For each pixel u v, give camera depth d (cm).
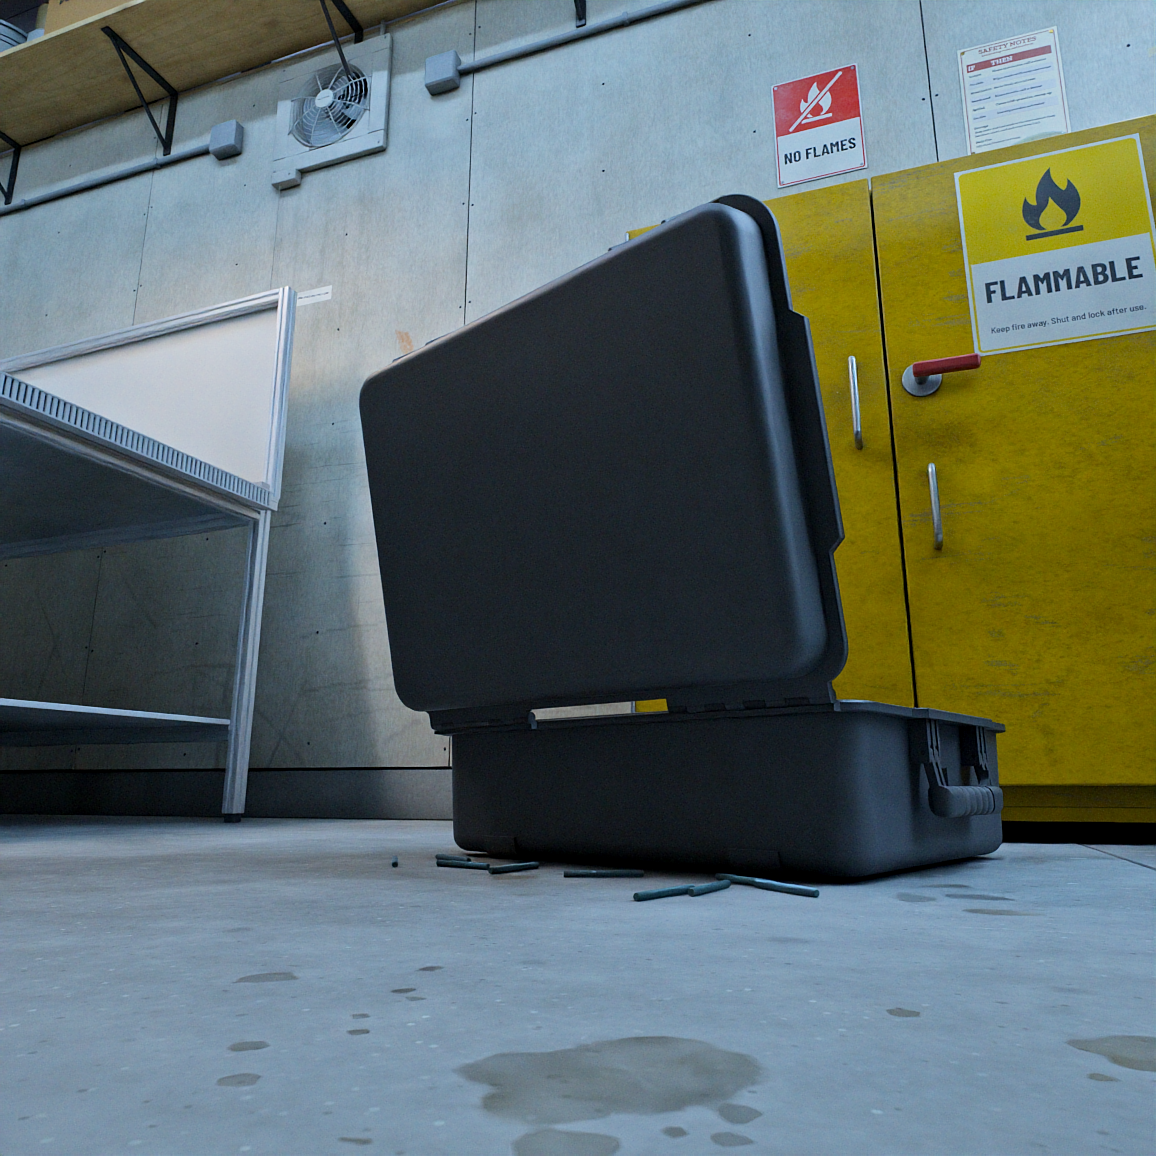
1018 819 125.3
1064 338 133.9
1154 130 136.2
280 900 61.9
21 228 314.4
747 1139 20.0
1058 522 128.5
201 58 286.5
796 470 70.8
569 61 244.2
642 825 84.2
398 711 216.9
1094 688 122.2
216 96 293.4
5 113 309.9
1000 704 125.8
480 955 41.8
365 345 246.8
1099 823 161.2
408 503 97.1
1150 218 133.5
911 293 143.9
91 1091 23.2
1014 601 128.2
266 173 276.6
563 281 81.3
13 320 304.2
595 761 89.2
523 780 95.6
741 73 223.8
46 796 251.0
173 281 280.3
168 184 291.8
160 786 237.6
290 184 269.8
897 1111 21.7
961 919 53.0
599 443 79.2
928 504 135.5
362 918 53.5
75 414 161.5
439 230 246.8
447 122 254.9
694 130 224.9
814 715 74.1
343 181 264.1
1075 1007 31.9
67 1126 20.8
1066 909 57.3
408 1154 19.2
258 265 268.7
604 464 78.9
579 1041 27.7
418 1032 28.7
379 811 213.0
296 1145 19.7
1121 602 123.4
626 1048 27.0
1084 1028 29.2
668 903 60.3
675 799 82.1
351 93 270.4
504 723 95.6
